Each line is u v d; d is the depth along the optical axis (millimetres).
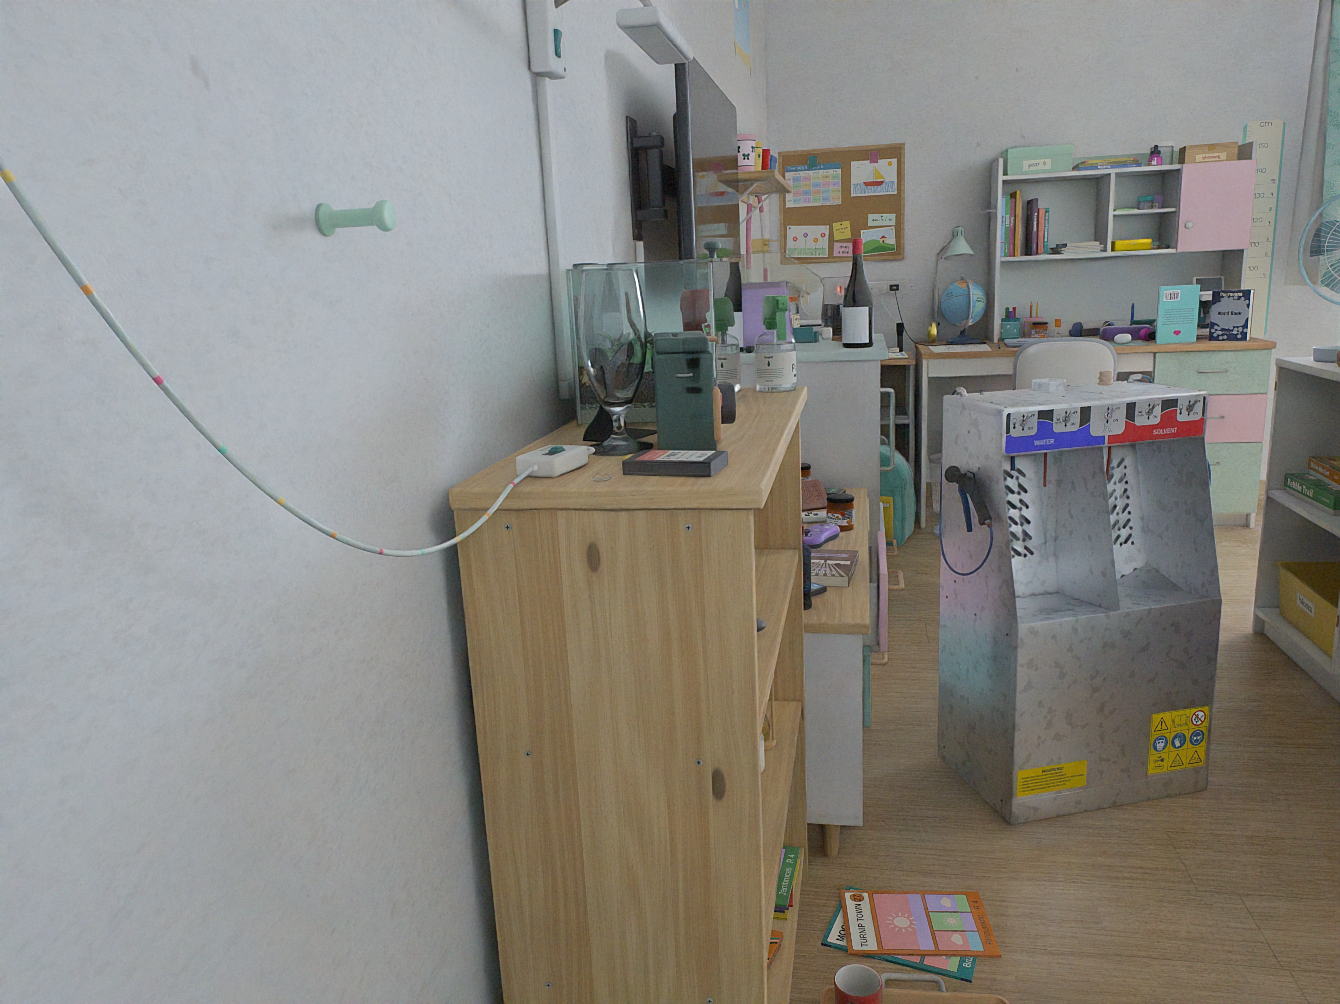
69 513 534
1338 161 3765
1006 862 1857
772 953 1500
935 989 1545
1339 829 1907
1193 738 2027
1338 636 2373
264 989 706
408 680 931
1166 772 2031
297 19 751
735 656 953
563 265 1364
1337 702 2427
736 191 2397
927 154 4373
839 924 1699
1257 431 3829
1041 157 4083
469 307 1078
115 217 567
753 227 3908
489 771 1038
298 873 749
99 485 555
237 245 678
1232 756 2198
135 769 582
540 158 1318
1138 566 2164
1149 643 1951
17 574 501
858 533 2291
